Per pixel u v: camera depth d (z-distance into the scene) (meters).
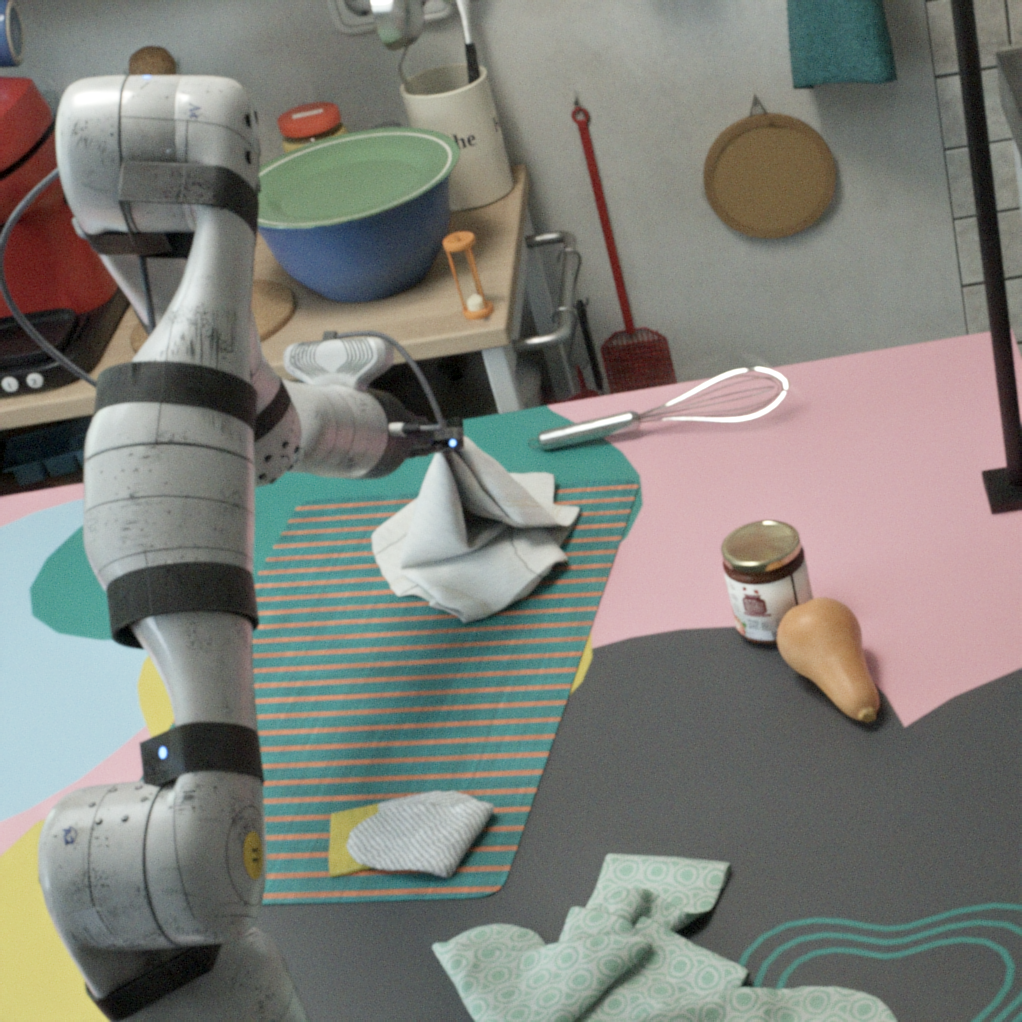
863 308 2.768
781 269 2.726
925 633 1.705
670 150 2.620
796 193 2.655
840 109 2.608
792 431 2.008
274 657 1.811
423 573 1.865
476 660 1.763
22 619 1.926
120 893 1.068
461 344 2.239
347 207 2.272
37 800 1.691
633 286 2.723
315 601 1.876
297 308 2.343
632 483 1.967
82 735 1.758
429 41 2.517
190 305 1.156
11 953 1.539
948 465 1.915
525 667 1.744
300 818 1.620
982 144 1.660
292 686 1.770
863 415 2.013
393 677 1.760
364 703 1.735
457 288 2.241
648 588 1.819
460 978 1.428
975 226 2.714
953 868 1.469
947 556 1.793
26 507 2.103
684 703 1.674
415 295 2.326
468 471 1.836
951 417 1.986
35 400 2.244
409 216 2.252
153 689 1.799
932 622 1.716
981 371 2.052
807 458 1.962
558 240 2.565
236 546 1.139
